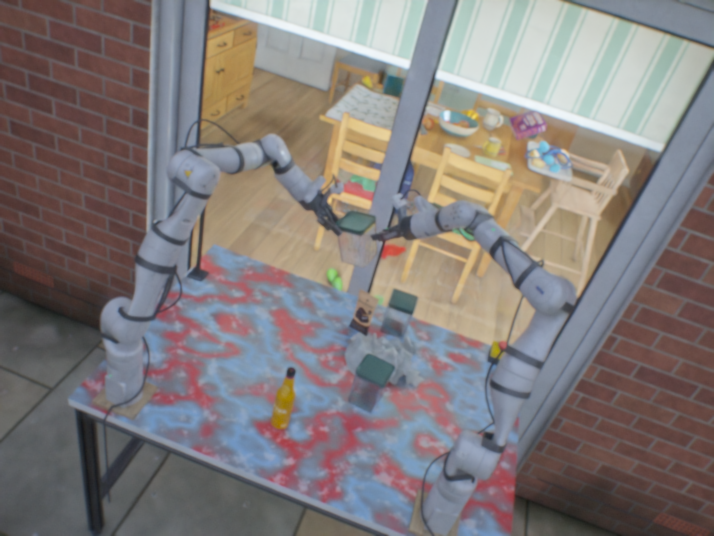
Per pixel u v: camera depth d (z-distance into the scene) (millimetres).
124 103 2097
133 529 2091
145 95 2054
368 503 1556
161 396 1682
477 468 1340
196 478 2309
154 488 2235
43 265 2687
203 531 2145
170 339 1865
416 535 1512
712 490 2256
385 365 1796
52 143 2290
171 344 1850
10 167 2423
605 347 2057
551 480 2476
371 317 2030
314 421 1734
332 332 2062
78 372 2585
